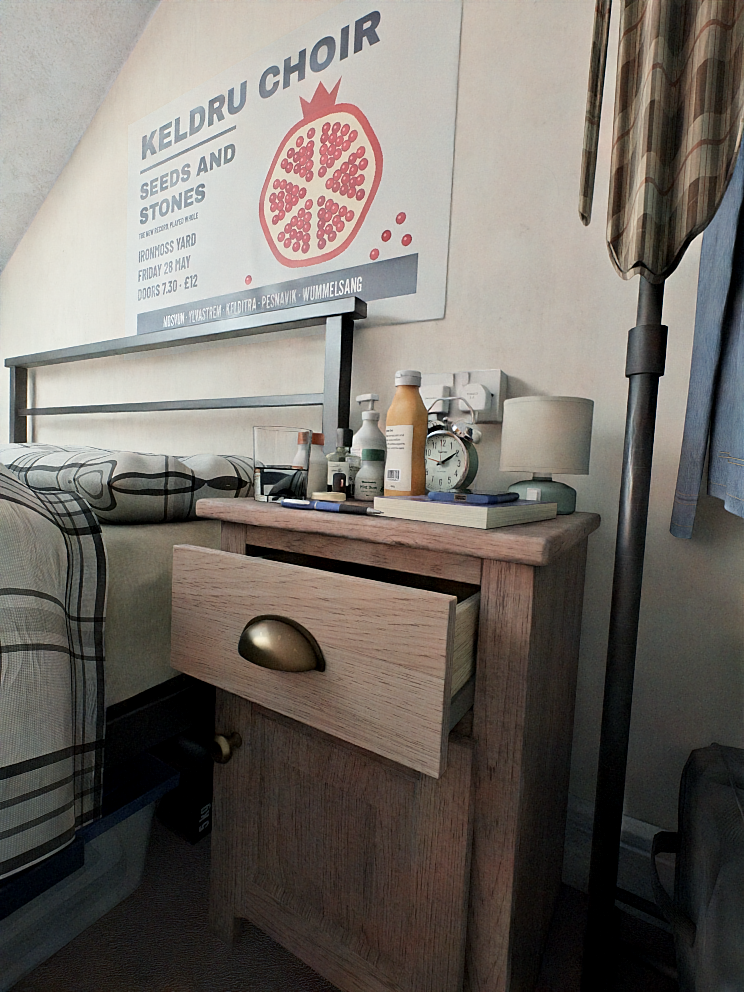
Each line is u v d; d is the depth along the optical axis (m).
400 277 0.889
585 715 0.740
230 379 1.139
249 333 1.048
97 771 0.491
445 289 0.842
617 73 0.400
